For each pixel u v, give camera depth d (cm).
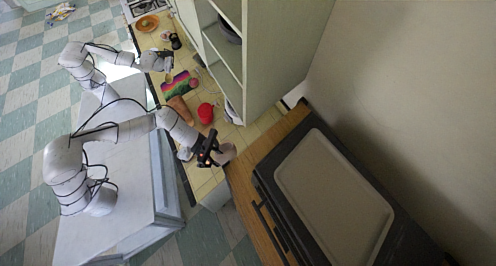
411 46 47.2
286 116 90.7
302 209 53.3
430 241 49.1
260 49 47.4
